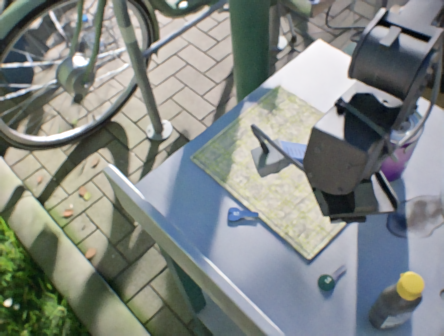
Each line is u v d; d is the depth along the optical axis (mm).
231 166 755
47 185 1807
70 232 1681
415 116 650
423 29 443
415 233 669
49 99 2074
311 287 635
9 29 1285
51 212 1735
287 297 629
